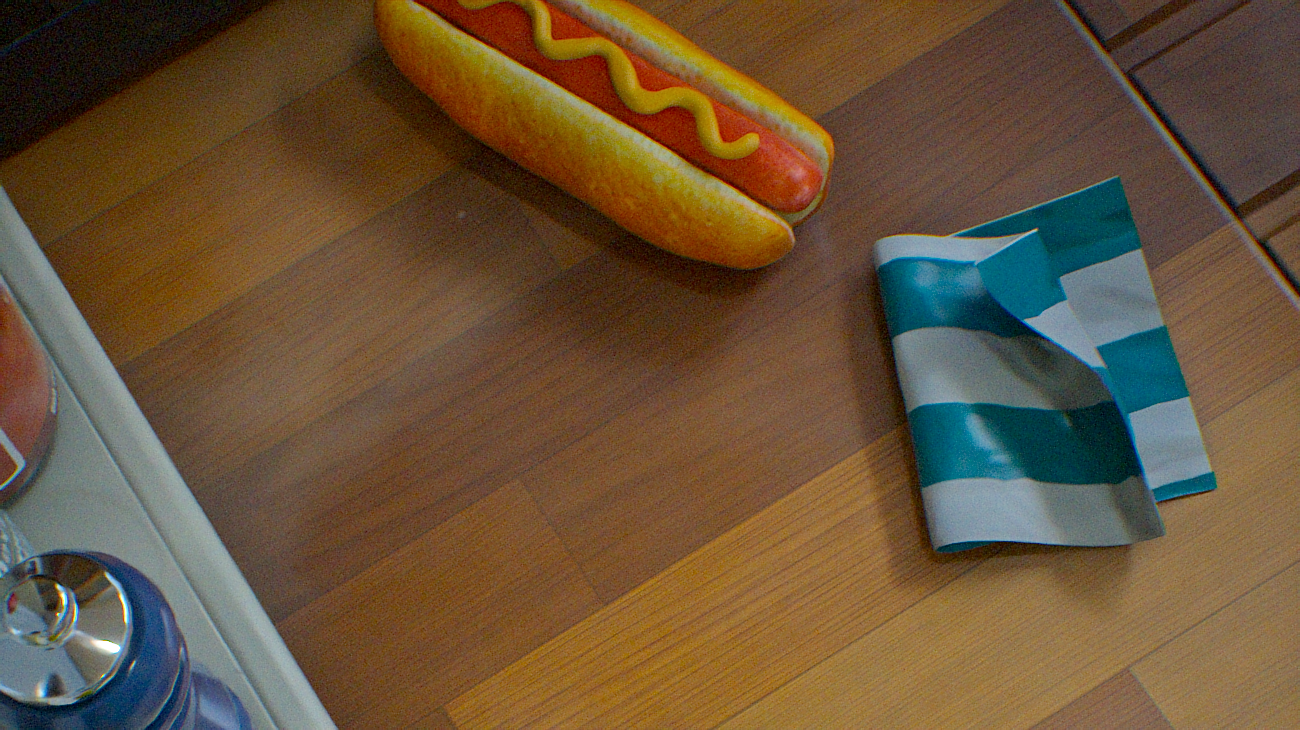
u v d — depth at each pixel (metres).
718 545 0.783
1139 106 0.813
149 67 0.846
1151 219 0.801
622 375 0.802
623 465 0.793
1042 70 0.819
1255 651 0.760
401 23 0.796
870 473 0.786
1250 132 0.807
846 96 0.822
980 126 0.815
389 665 0.781
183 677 0.654
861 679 0.768
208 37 0.848
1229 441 0.779
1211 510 0.773
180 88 0.843
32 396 0.738
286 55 0.843
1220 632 0.763
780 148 0.765
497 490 0.794
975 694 0.763
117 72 0.826
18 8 0.775
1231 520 0.772
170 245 0.828
